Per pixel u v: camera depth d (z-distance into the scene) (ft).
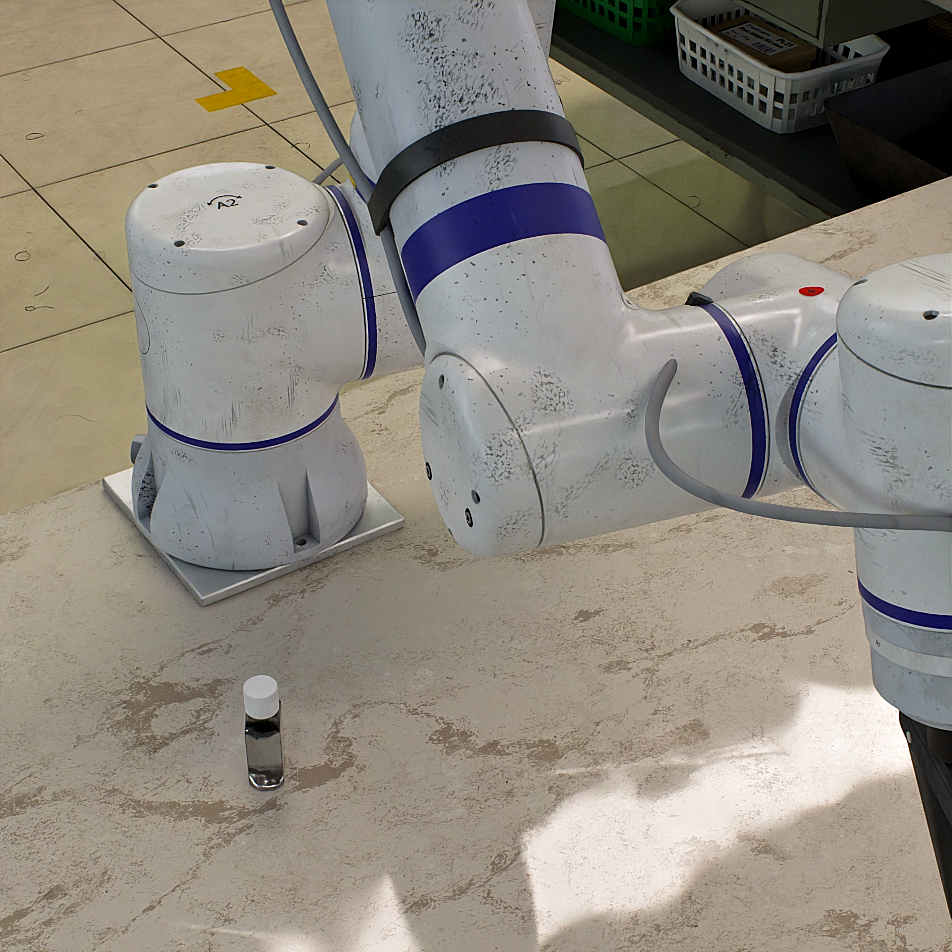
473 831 4.347
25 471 9.356
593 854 4.293
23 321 10.464
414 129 2.937
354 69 3.052
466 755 4.542
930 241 6.527
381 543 5.189
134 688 4.724
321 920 4.138
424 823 4.367
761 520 5.277
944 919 4.147
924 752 2.958
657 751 4.555
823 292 2.963
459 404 2.768
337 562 5.122
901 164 7.901
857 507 2.710
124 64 13.136
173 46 13.378
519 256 2.845
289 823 4.365
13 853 4.289
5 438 9.578
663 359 2.833
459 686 4.734
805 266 3.104
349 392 5.775
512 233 2.856
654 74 9.308
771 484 2.938
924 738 2.945
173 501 5.004
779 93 9.087
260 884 4.219
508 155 2.895
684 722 4.635
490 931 4.116
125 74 13.007
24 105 12.617
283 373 4.780
